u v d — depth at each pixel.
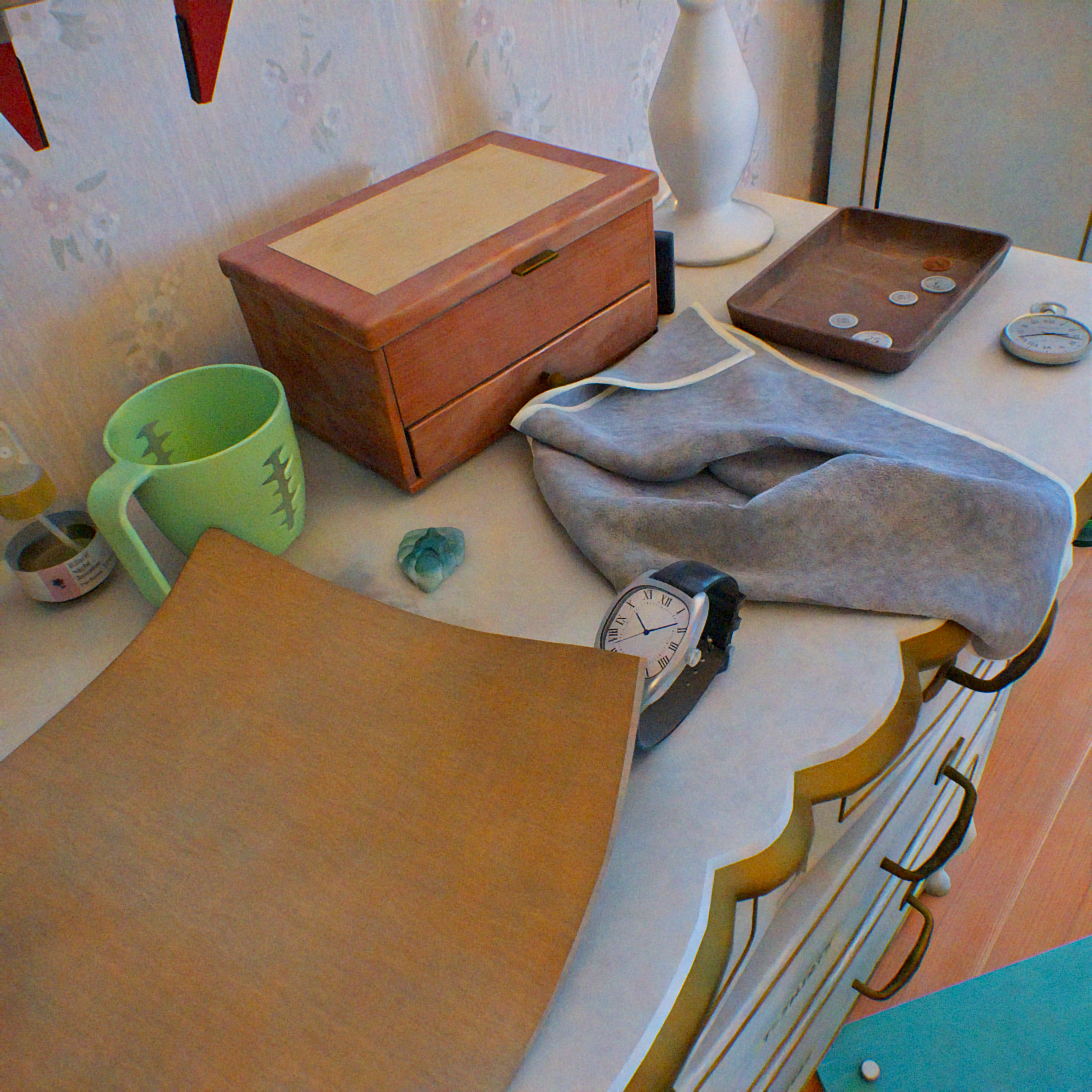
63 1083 0.318
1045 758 1.238
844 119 1.133
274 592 0.475
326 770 0.400
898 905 0.833
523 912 0.339
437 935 0.342
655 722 0.401
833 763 0.387
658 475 0.507
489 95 0.744
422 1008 0.323
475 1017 0.319
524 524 0.509
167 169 0.569
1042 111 0.994
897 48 1.008
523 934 0.334
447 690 0.416
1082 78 0.954
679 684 0.414
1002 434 0.520
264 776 0.401
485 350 0.522
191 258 0.602
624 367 0.591
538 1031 0.315
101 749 0.422
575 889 0.335
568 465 0.517
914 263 0.660
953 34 1.005
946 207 1.116
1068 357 0.552
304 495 0.516
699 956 0.336
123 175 0.550
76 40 0.505
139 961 0.345
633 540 0.472
